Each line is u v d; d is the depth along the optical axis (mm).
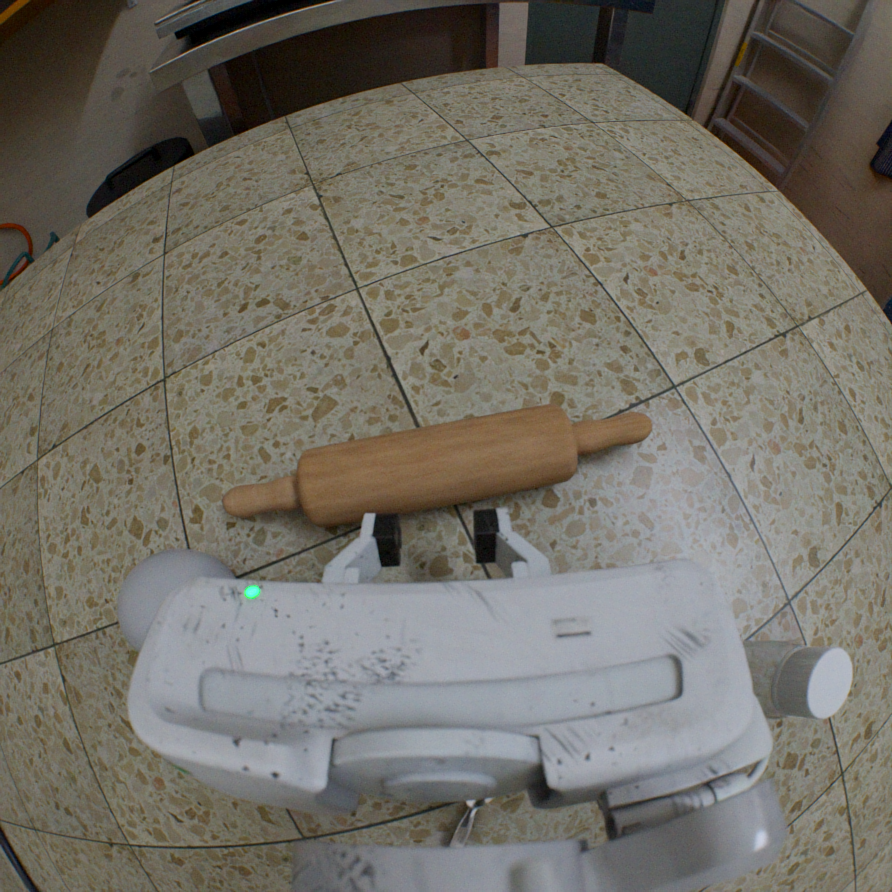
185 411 266
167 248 337
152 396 272
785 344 279
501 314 287
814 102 888
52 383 285
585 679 109
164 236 346
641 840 57
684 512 233
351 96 441
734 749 89
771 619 205
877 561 210
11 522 234
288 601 132
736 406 259
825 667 114
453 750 80
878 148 742
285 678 109
